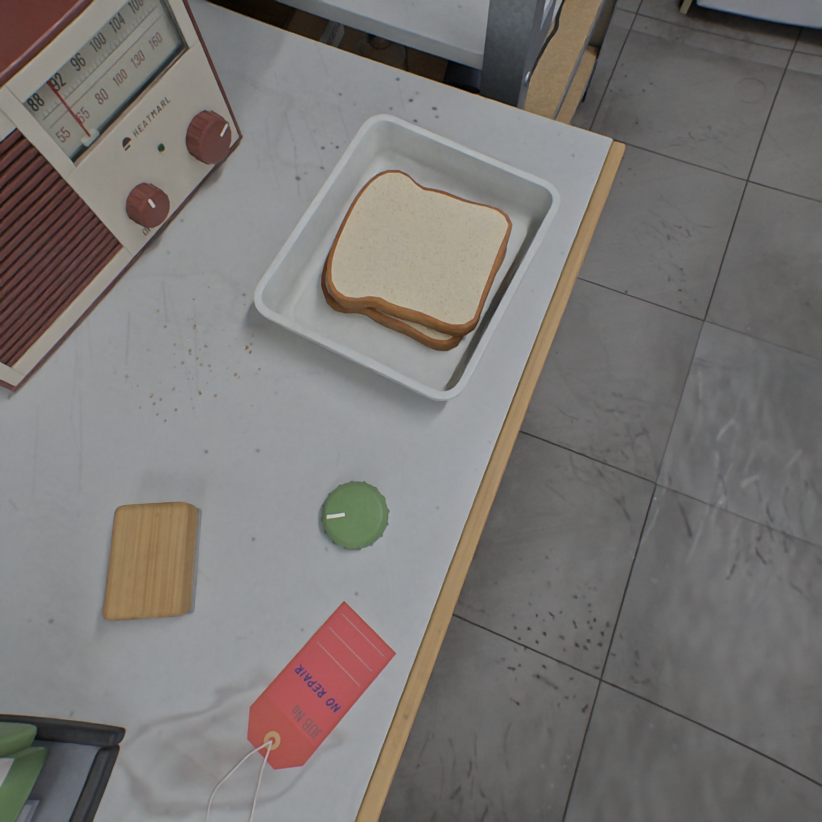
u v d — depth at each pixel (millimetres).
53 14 321
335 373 423
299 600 377
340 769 349
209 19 519
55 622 373
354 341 427
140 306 438
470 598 1196
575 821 1086
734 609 1193
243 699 360
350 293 409
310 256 441
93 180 378
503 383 421
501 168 434
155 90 384
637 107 1564
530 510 1249
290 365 425
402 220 426
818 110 1556
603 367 1347
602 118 1554
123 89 375
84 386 419
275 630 372
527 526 1239
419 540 388
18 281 370
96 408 415
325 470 402
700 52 1616
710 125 1547
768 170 1505
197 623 373
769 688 1152
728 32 1633
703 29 1638
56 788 342
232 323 434
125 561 355
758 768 1114
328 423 412
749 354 1358
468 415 414
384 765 350
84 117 362
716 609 1193
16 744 312
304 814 343
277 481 400
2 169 329
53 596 378
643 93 1578
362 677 363
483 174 447
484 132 486
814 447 1294
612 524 1241
